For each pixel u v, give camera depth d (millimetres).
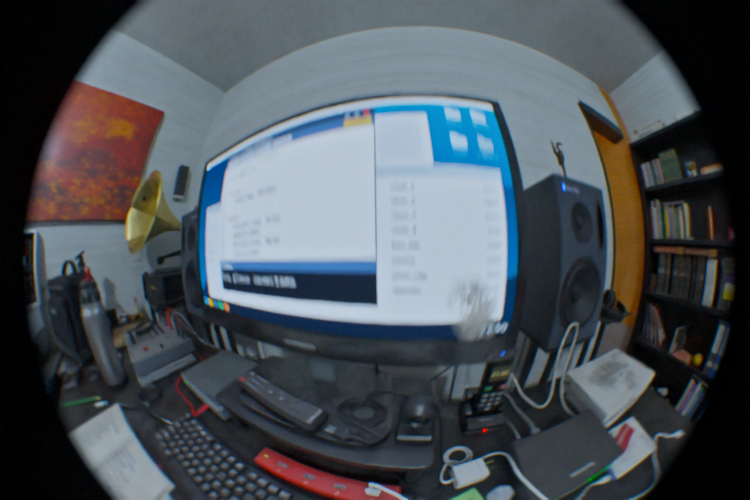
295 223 221
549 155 507
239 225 240
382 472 157
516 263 180
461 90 552
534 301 368
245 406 185
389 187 199
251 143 228
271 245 230
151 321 280
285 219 223
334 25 482
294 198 219
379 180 200
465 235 189
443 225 193
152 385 130
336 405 225
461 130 178
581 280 262
